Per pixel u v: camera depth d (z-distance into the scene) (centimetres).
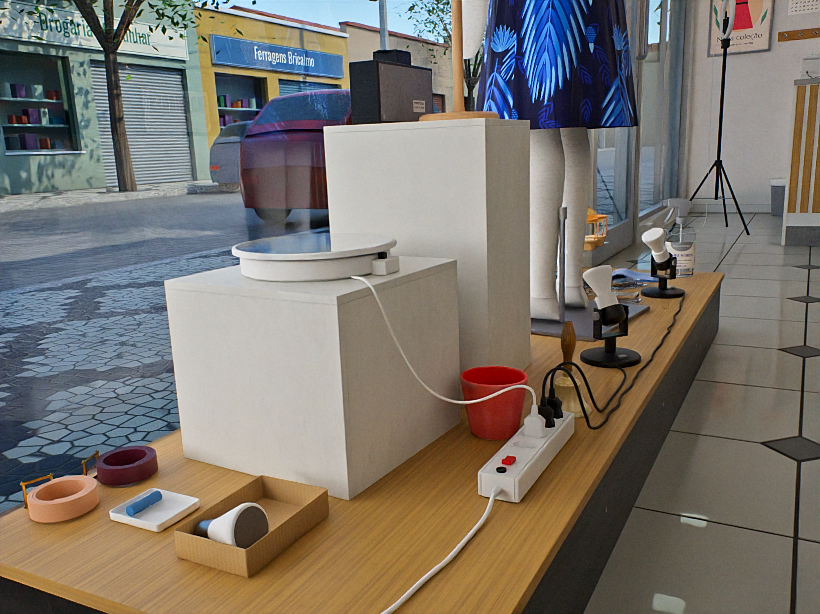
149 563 86.4
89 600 81.4
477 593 77.9
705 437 165.8
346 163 131.5
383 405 104.4
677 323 185.6
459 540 88.3
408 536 89.6
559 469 106.2
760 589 110.6
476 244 125.4
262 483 100.2
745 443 161.9
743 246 438.2
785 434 166.0
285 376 100.7
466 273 127.2
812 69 427.4
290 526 88.4
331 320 94.3
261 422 105.0
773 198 582.4
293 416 101.4
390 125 126.8
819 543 122.6
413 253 130.3
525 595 78.2
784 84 586.1
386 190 129.7
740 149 609.6
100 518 97.6
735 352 228.7
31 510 97.0
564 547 94.8
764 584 111.8
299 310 96.9
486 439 117.8
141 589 81.3
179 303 109.0
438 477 105.1
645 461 144.0
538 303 186.6
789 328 253.9
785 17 576.9
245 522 84.9
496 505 96.4
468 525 91.6
